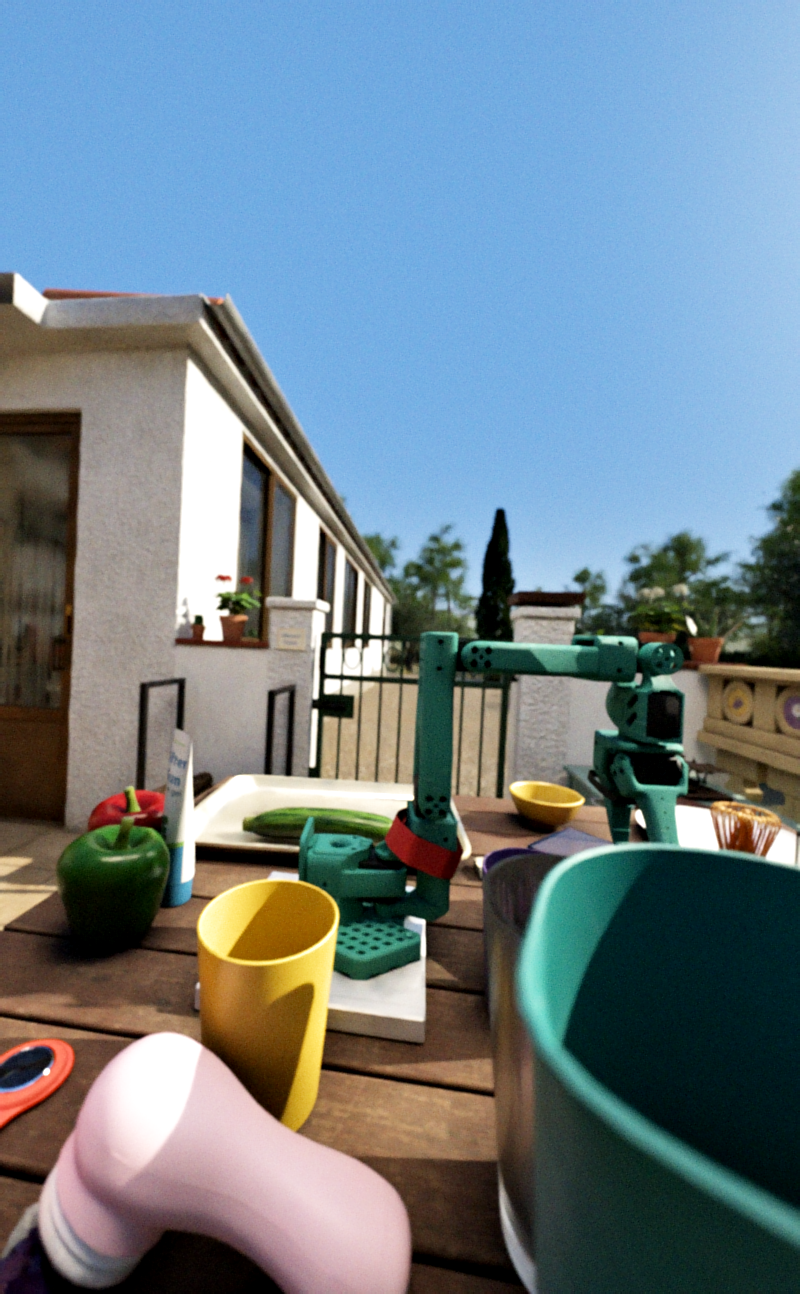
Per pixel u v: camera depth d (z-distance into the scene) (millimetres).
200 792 1915
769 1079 131
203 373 2220
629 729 340
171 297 1957
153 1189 156
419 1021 279
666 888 139
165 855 368
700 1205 52
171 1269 176
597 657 334
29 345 2151
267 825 541
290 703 1965
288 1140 181
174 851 406
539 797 689
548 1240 87
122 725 2131
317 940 269
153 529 2106
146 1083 172
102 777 2144
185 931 377
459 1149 223
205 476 2290
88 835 361
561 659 329
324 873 341
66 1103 236
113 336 2058
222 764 2067
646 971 139
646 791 323
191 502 2165
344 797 719
